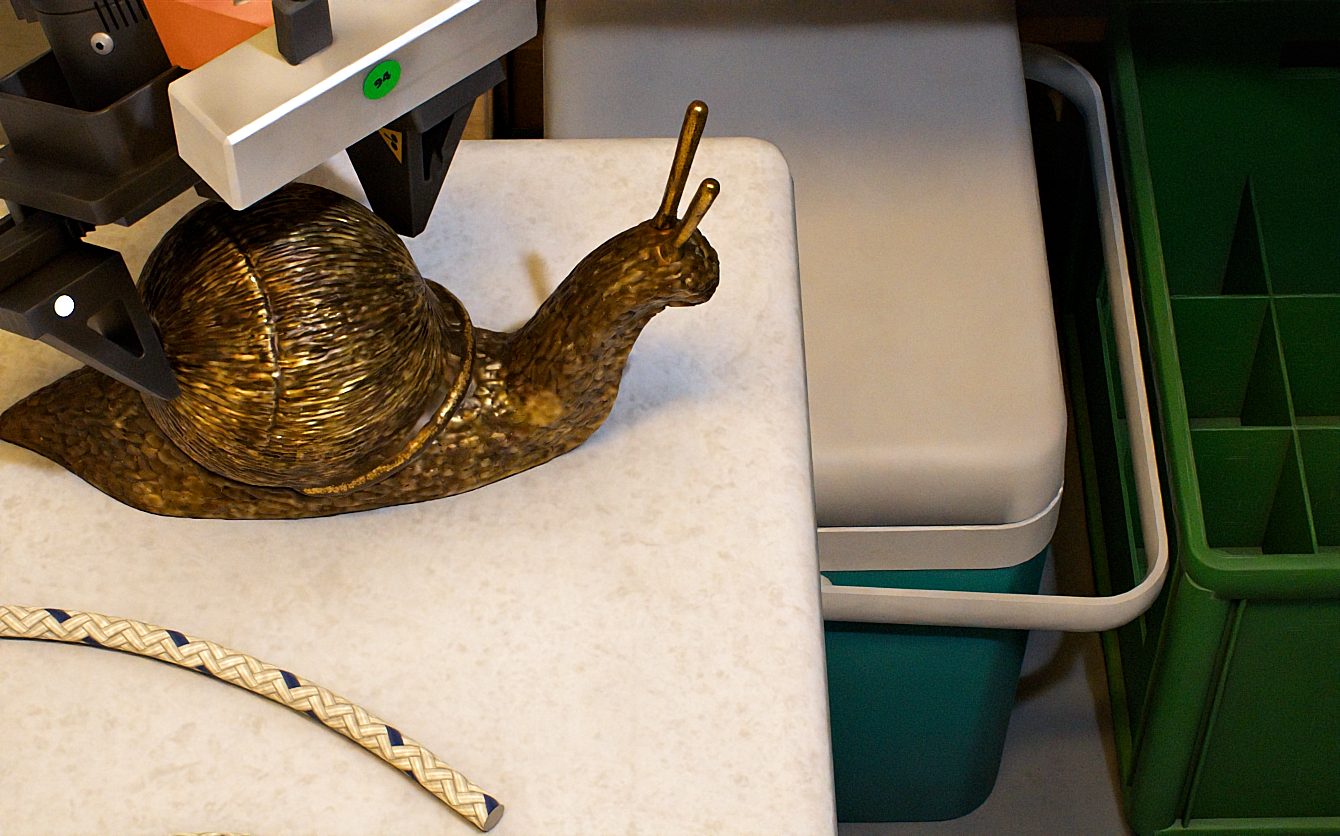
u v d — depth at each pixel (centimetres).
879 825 189.3
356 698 92.7
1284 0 191.2
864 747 182.6
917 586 170.3
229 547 95.8
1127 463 193.0
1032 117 205.1
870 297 168.4
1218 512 197.0
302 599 94.7
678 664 93.6
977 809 190.0
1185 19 192.0
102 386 96.3
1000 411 164.1
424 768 90.4
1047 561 200.5
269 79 78.0
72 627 93.1
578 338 93.5
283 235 91.7
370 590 94.9
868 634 173.7
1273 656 174.5
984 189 172.9
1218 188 203.4
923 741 182.3
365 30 79.0
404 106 80.4
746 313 101.3
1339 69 196.5
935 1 181.0
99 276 88.8
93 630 93.0
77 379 96.8
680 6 180.5
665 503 96.9
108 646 93.3
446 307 96.3
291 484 94.4
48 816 90.3
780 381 99.9
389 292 92.5
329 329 91.2
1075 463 205.0
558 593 95.0
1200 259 208.6
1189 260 208.6
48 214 90.8
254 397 91.2
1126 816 188.1
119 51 87.0
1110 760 192.1
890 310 167.9
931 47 178.9
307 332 91.0
